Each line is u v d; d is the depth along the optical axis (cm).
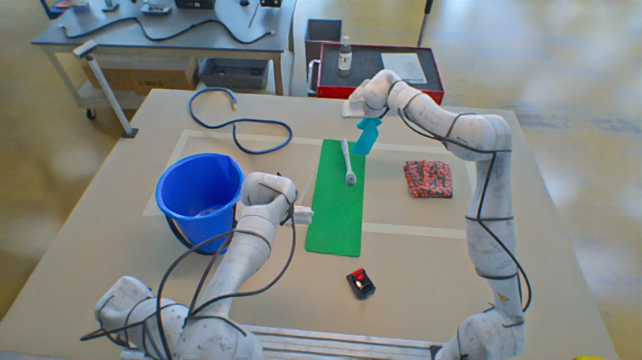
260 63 303.6
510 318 70.7
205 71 288.8
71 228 127.4
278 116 169.3
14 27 402.6
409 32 399.5
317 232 126.9
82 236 125.3
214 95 179.7
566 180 256.8
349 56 183.7
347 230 127.6
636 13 441.8
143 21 258.0
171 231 127.0
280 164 148.9
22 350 100.3
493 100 318.5
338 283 114.8
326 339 100.3
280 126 164.6
